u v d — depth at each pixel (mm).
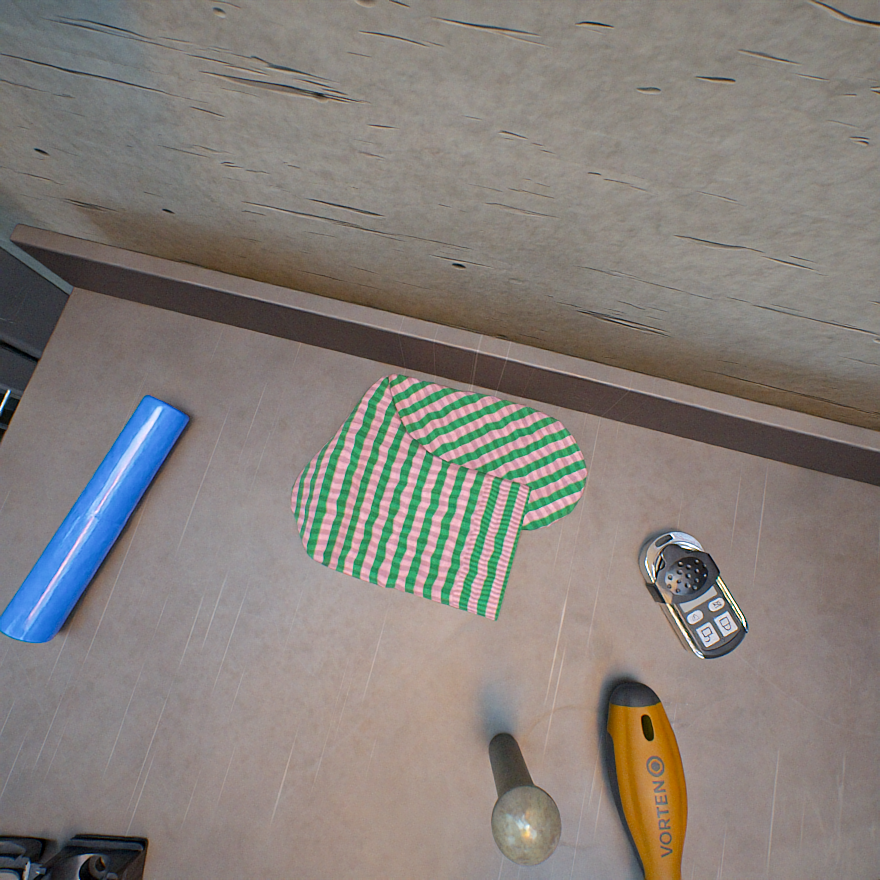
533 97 173
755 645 276
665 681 272
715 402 256
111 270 281
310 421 305
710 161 179
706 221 206
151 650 275
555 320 316
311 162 234
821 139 161
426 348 273
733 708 269
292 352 315
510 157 201
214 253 347
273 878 251
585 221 225
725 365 314
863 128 155
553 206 221
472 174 215
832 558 287
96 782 261
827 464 283
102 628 278
